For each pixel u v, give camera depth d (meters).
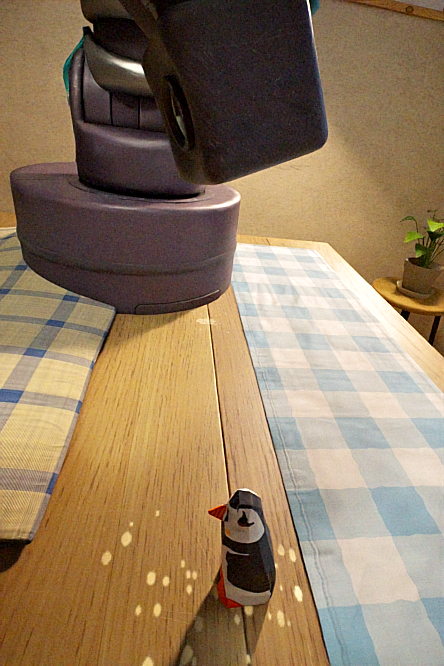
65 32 1.138
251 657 0.183
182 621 0.192
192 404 0.332
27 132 1.252
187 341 0.419
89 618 0.188
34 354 0.327
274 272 0.638
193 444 0.293
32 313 0.385
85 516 0.232
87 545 0.218
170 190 0.435
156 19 0.055
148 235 0.412
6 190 1.330
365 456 0.305
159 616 0.192
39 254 0.435
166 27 0.052
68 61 0.418
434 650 0.195
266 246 0.758
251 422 0.323
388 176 1.484
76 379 0.321
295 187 1.457
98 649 0.178
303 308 0.531
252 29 0.055
